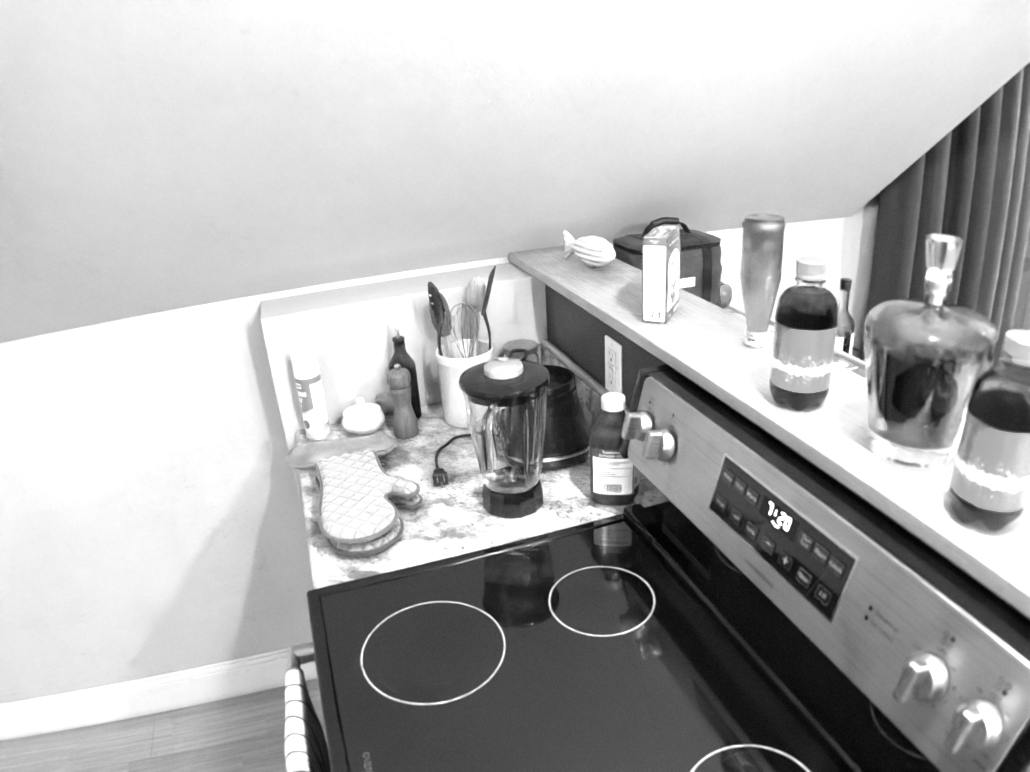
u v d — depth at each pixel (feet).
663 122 4.460
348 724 2.697
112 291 4.578
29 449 5.082
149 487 5.554
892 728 2.141
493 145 4.255
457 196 4.726
